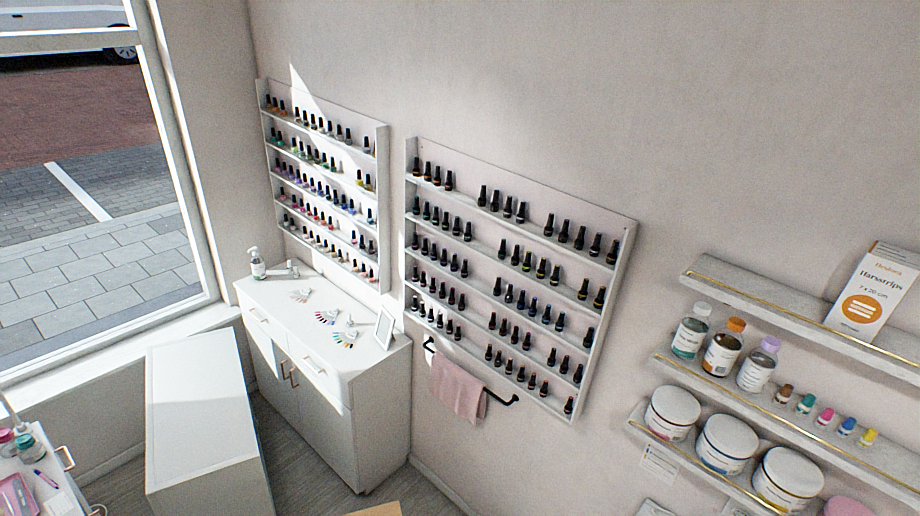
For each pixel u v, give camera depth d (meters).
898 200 0.877
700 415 1.315
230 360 2.110
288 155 2.160
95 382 2.235
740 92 0.975
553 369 1.565
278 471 2.529
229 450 1.749
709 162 1.062
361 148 1.861
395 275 2.056
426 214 1.710
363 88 1.743
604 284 1.358
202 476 1.670
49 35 1.709
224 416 1.868
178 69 1.954
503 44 1.295
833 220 0.952
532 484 1.955
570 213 1.345
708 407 1.289
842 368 1.039
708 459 1.209
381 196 1.840
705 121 1.037
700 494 1.413
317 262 2.495
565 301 1.475
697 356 1.203
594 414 1.578
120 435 2.439
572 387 1.513
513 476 2.024
